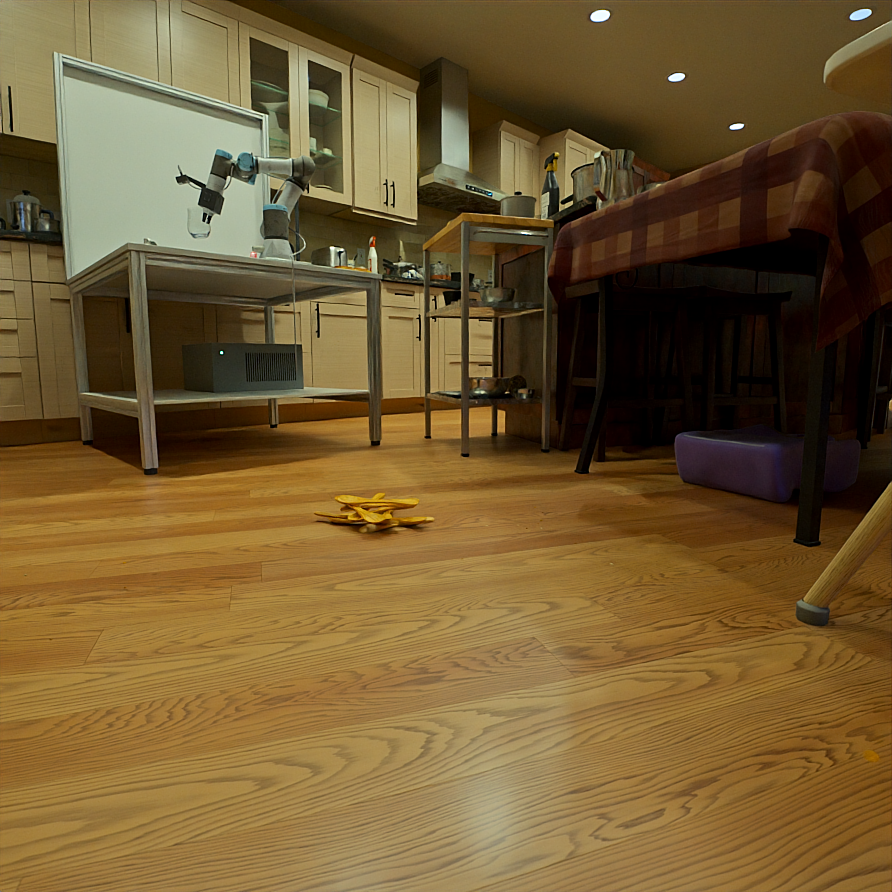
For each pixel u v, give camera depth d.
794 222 0.887
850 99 4.739
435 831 0.403
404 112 3.910
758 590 0.834
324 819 0.414
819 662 0.627
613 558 0.981
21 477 1.700
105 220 2.406
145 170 2.495
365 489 1.533
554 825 0.408
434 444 2.383
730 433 1.614
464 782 0.453
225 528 1.169
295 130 3.357
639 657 0.647
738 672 0.611
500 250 2.457
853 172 0.887
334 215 3.921
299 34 3.280
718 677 0.602
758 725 0.519
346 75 3.556
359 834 0.401
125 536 1.112
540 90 4.709
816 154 0.879
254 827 0.406
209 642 0.686
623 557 0.986
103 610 0.772
